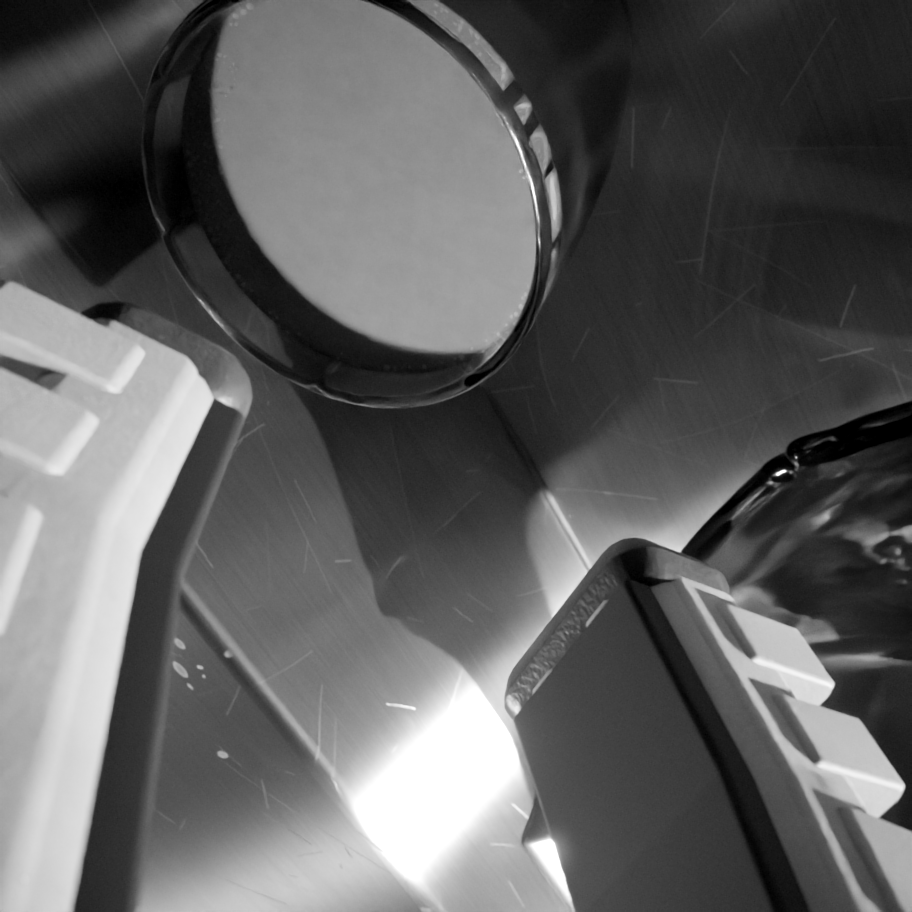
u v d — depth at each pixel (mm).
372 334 203
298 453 258
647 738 75
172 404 65
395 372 206
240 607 231
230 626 227
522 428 344
